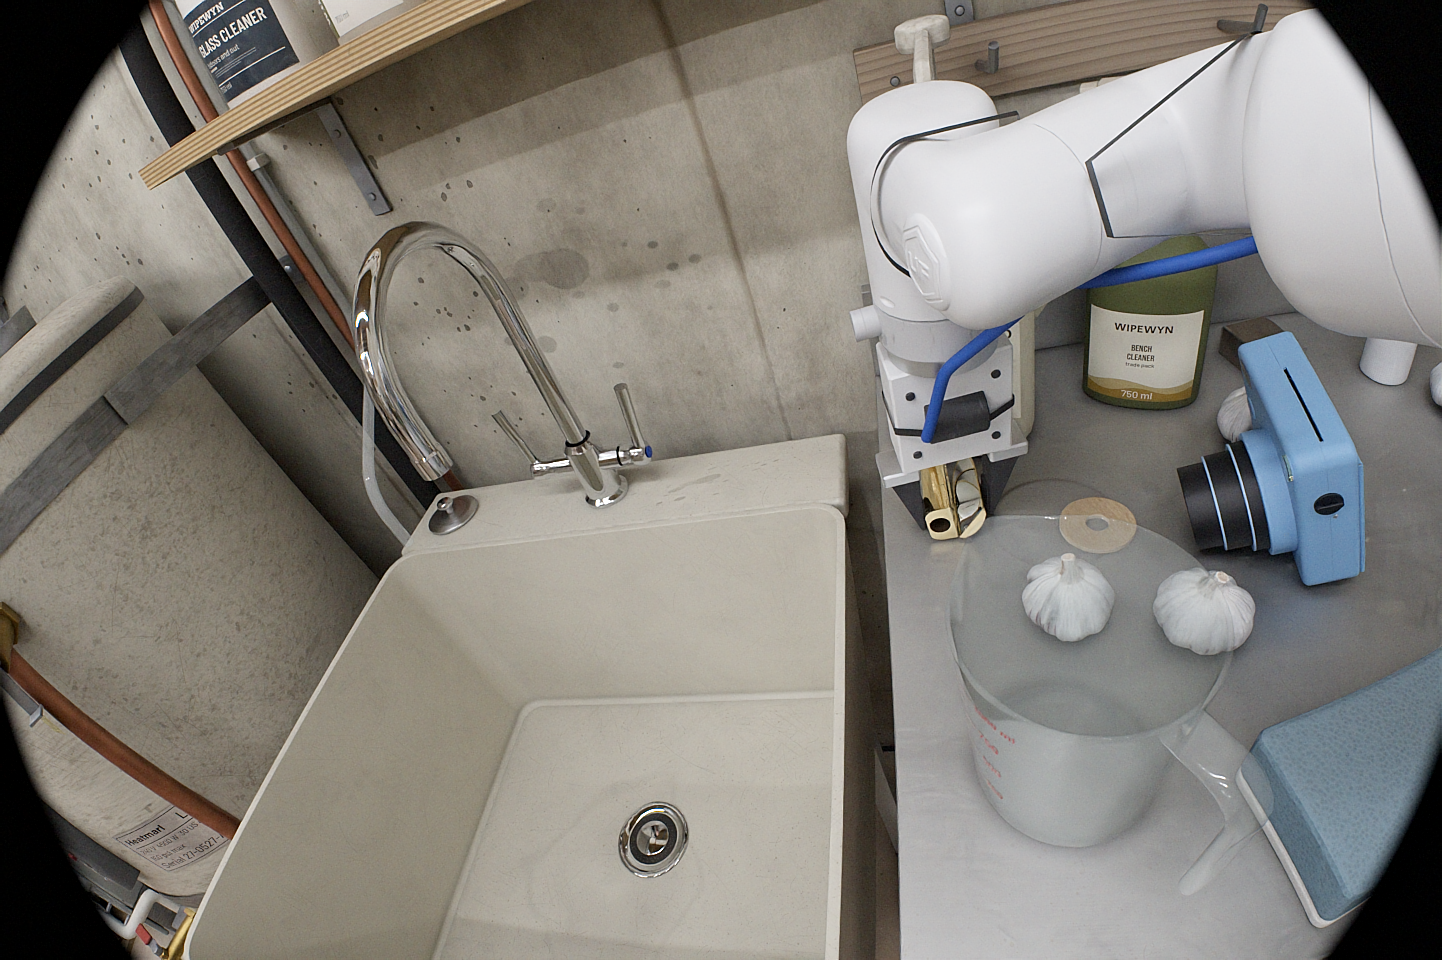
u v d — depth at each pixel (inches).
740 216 25.21
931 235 9.87
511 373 31.82
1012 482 21.26
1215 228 10.21
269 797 22.84
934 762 15.44
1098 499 19.48
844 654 20.25
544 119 23.56
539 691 37.30
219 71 18.91
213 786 25.19
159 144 25.32
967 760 15.23
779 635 30.77
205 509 25.06
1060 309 24.71
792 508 25.73
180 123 22.88
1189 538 17.67
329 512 41.32
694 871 28.35
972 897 13.04
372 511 40.60
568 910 28.48
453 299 29.37
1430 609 13.62
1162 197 9.65
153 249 29.16
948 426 16.25
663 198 25.11
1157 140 9.37
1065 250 9.55
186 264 29.60
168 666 23.16
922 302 13.60
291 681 27.84
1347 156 4.27
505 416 27.67
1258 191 5.22
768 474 27.71
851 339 28.17
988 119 10.41
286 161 25.58
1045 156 9.30
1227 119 8.65
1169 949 11.12
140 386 22.60
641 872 28.90
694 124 23.11
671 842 29.62
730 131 23.12
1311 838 10.22
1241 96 8.21
